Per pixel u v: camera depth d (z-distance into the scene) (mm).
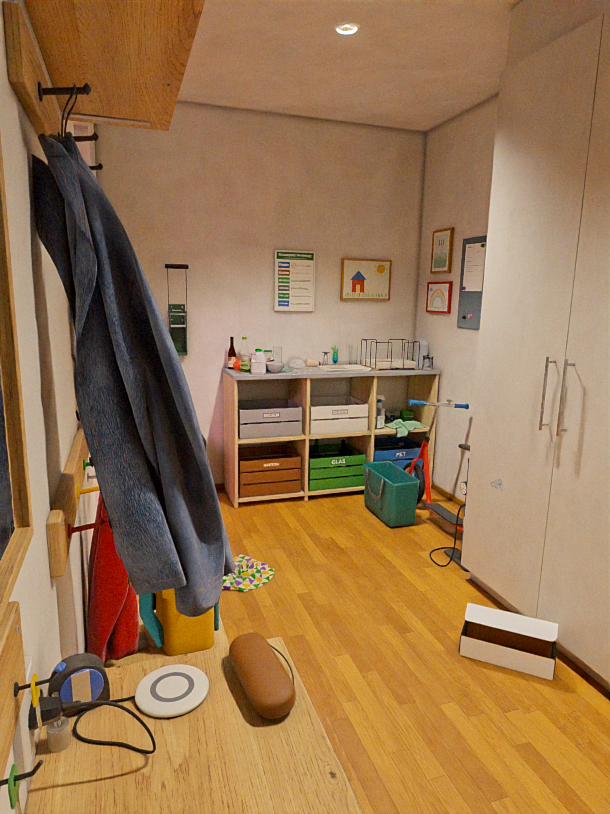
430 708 1906
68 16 866
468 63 2838
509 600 2427
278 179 3750
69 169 793
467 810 1527
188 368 3805
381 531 3350
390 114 3644
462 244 3650
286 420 3690
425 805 1540
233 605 2518
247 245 3770
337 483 3904
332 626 2371
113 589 1289
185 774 626
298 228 3858
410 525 3447
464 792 1583
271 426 3665
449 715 1875
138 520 867
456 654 2199
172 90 1170
